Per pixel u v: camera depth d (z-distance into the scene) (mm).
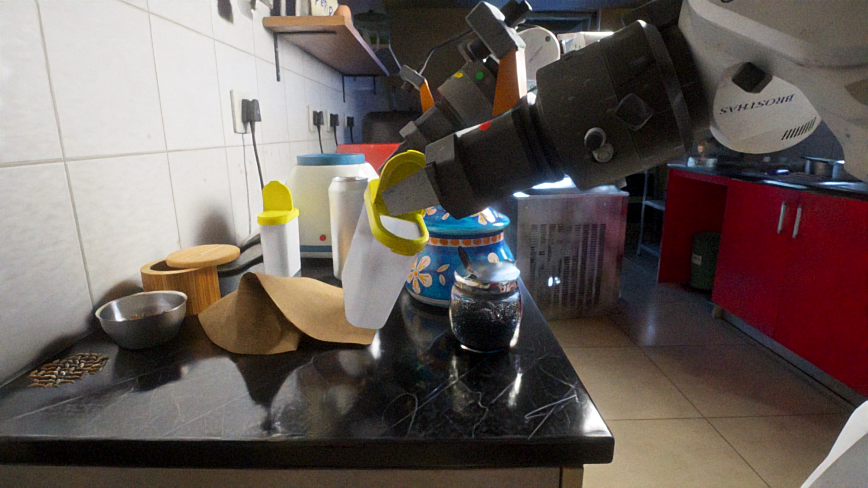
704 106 245
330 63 1660
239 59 934
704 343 2306
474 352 466
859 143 188
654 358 2162
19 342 425
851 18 174
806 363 1988
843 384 1796
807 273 1903
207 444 332
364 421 356
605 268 2594
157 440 333
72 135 494
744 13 201
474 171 293
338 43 1286
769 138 269
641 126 240
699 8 219
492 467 339
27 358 434
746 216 2291
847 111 181
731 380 1957
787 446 1533
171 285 543
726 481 1386
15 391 394
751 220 2254
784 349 2121
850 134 189
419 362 447
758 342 2298
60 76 476
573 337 2396
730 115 250
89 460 335
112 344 486
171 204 689
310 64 1481
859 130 182
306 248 769
